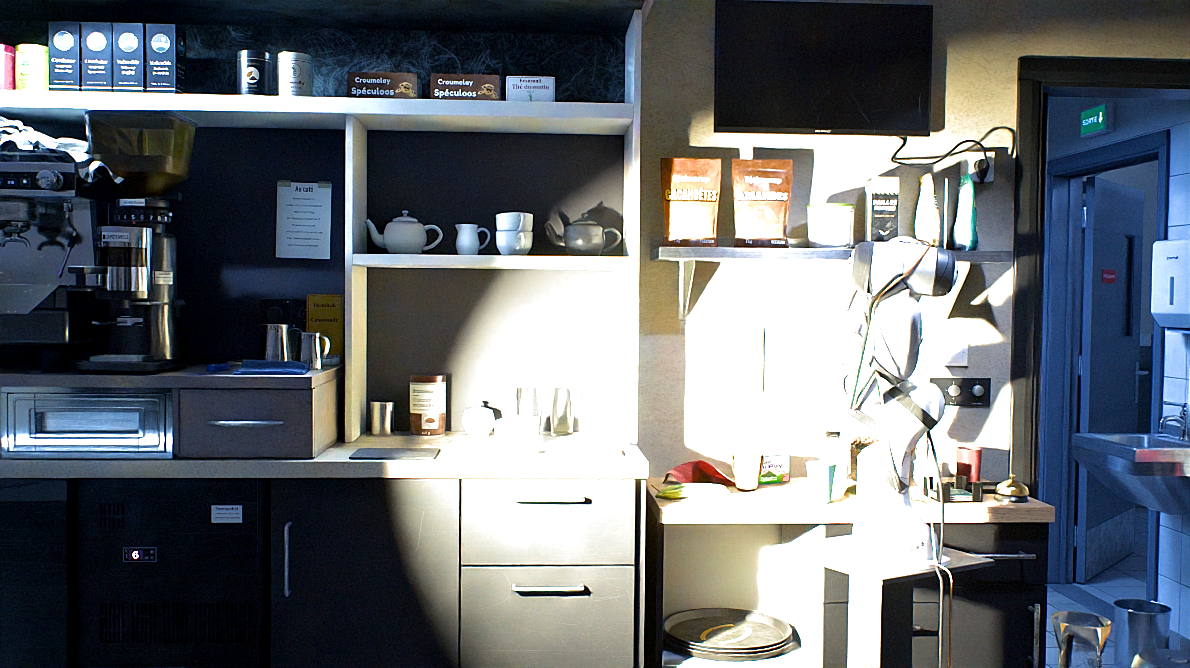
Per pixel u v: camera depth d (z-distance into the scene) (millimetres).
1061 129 5252
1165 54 3140
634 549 2555
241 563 2513
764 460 2959
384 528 2518
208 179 2989
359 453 2563
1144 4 3131
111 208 2716
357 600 2520
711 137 3071
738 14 3007
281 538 2505
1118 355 5706
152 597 2504
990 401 3145
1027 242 3118
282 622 2511
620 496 2548
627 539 2552
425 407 2912
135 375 2455
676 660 2759
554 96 2829
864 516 2360
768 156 3082
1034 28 3115
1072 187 5327
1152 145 4458
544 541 2541
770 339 3101
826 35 3023
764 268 3093
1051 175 5345
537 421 2751
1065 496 5379
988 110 3115
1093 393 5397
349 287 2779
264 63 2767
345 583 2517
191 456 2479
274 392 2485
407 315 3034
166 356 2590
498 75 2899
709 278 3084
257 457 2490
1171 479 3935
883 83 3037
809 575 2798
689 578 3096
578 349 3065
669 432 3093
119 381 2452
